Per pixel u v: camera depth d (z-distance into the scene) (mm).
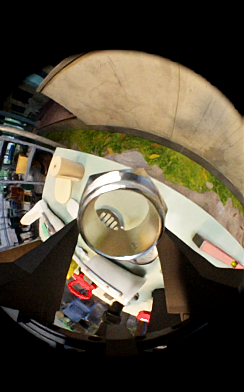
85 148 1201
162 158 818
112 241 64
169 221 197
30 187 1947
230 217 485
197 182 685
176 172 775
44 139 413
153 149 843
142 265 230
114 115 622
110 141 1034
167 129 512
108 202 258
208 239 149
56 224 289
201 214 160
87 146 1185
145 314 203
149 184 53
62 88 243
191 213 172
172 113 318
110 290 153
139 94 278
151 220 56
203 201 670
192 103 149
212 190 606
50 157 838
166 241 55
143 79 146
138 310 244
